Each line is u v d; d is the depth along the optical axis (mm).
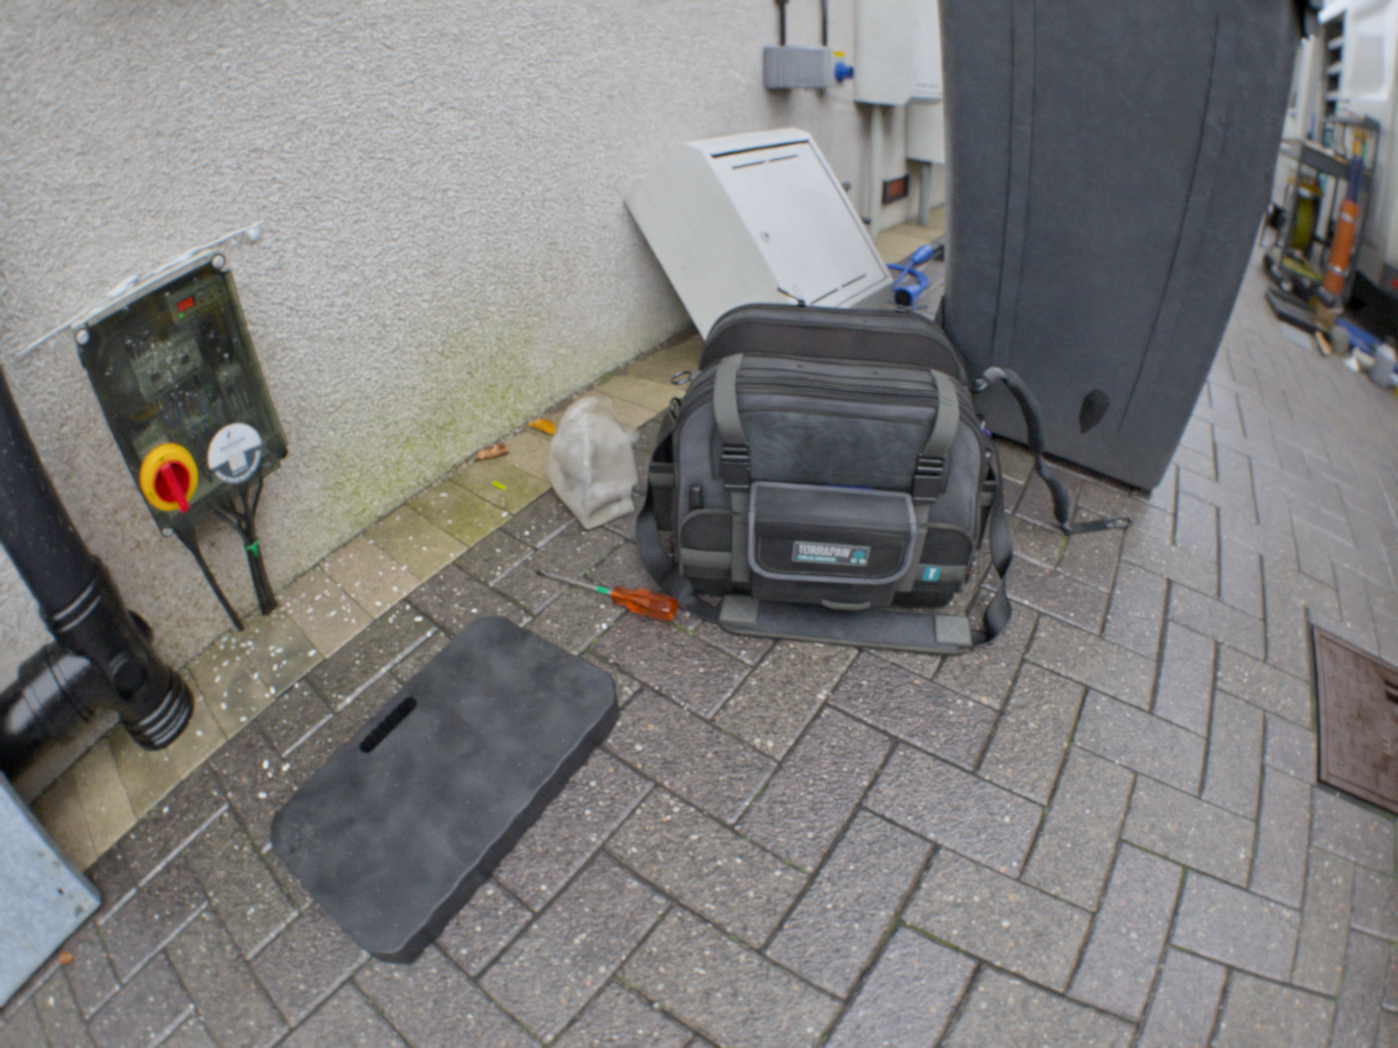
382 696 792
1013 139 839
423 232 950
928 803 662
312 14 612
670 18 1159
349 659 840
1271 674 729
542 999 508
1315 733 641
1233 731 671
